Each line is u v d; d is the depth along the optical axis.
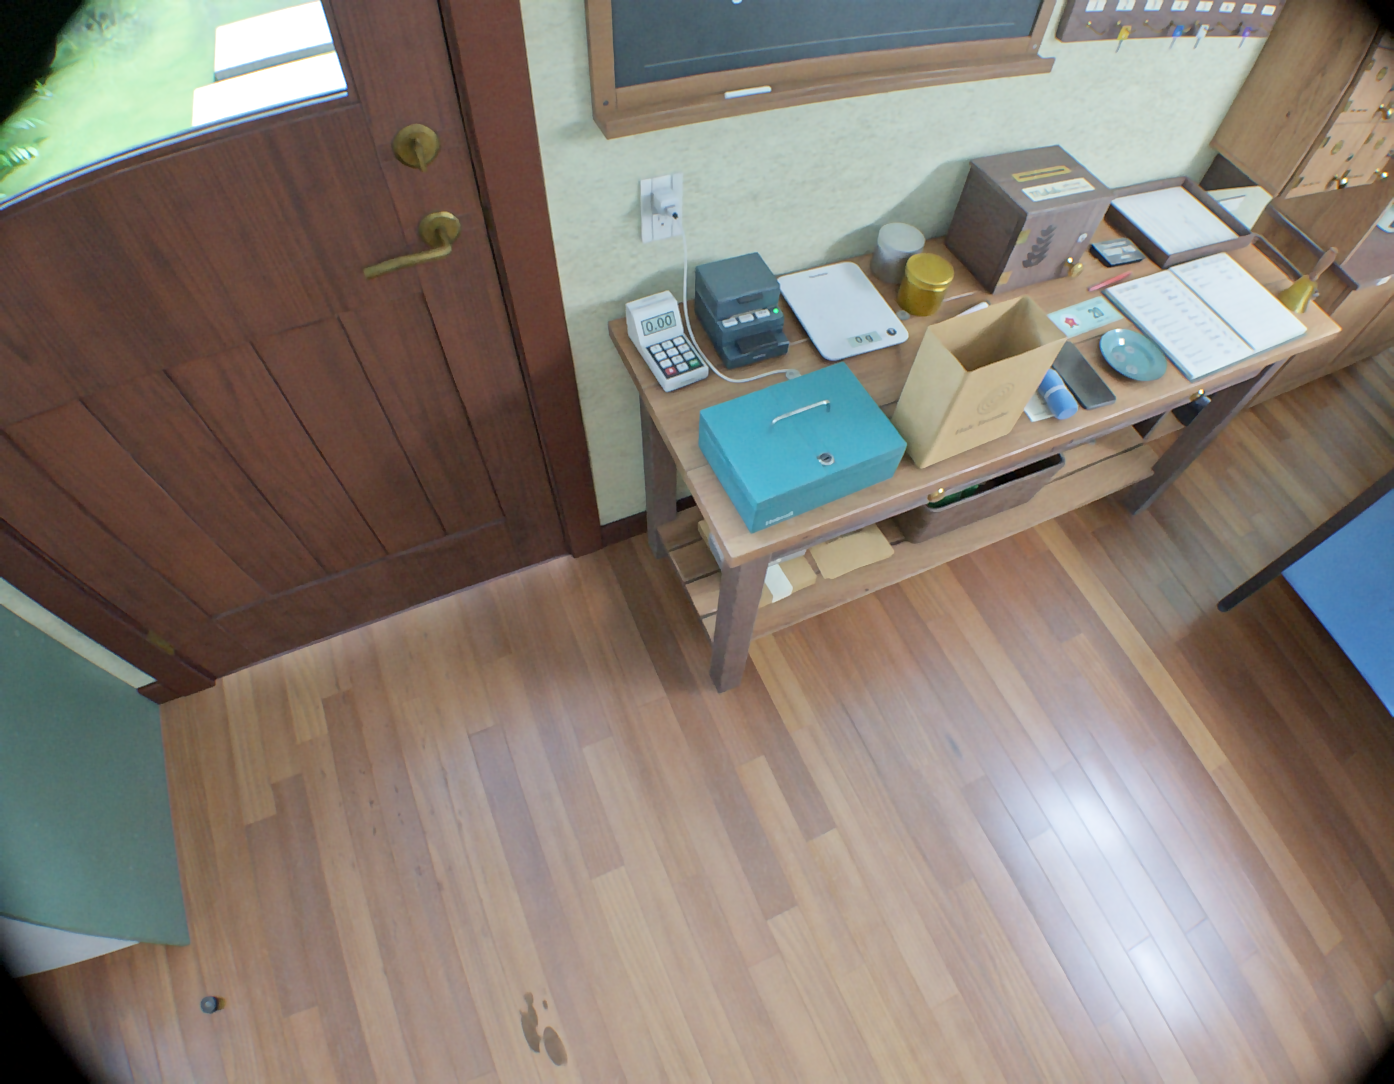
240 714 1.606
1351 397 2.398
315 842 1.480
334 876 1.448
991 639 1.826
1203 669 1.815
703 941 1.439
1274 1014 1.388
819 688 1.732
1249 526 2.063
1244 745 1.712
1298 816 1.622
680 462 1.116
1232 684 1.797
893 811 1.595
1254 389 1.582
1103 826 1.598
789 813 1.581
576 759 1.612
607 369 1.380
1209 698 1.773
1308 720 1.754
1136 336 1.306
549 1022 1.343
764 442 1.033
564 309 1.202
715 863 1.519
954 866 1.541
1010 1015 1.390
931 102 1.171
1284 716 1.757
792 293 1.296
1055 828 1.592
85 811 1.187
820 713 1.701
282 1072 1.248
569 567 1.858
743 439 1.033
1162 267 1.443
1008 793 1.628
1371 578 1.721
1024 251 1.278
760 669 1.748
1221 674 1.810
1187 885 1.534
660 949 1.427
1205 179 1.661
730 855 1.529
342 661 1.691
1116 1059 1.348
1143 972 1.438
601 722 1.659
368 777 1.559
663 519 1.726
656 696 1.698
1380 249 1.849
